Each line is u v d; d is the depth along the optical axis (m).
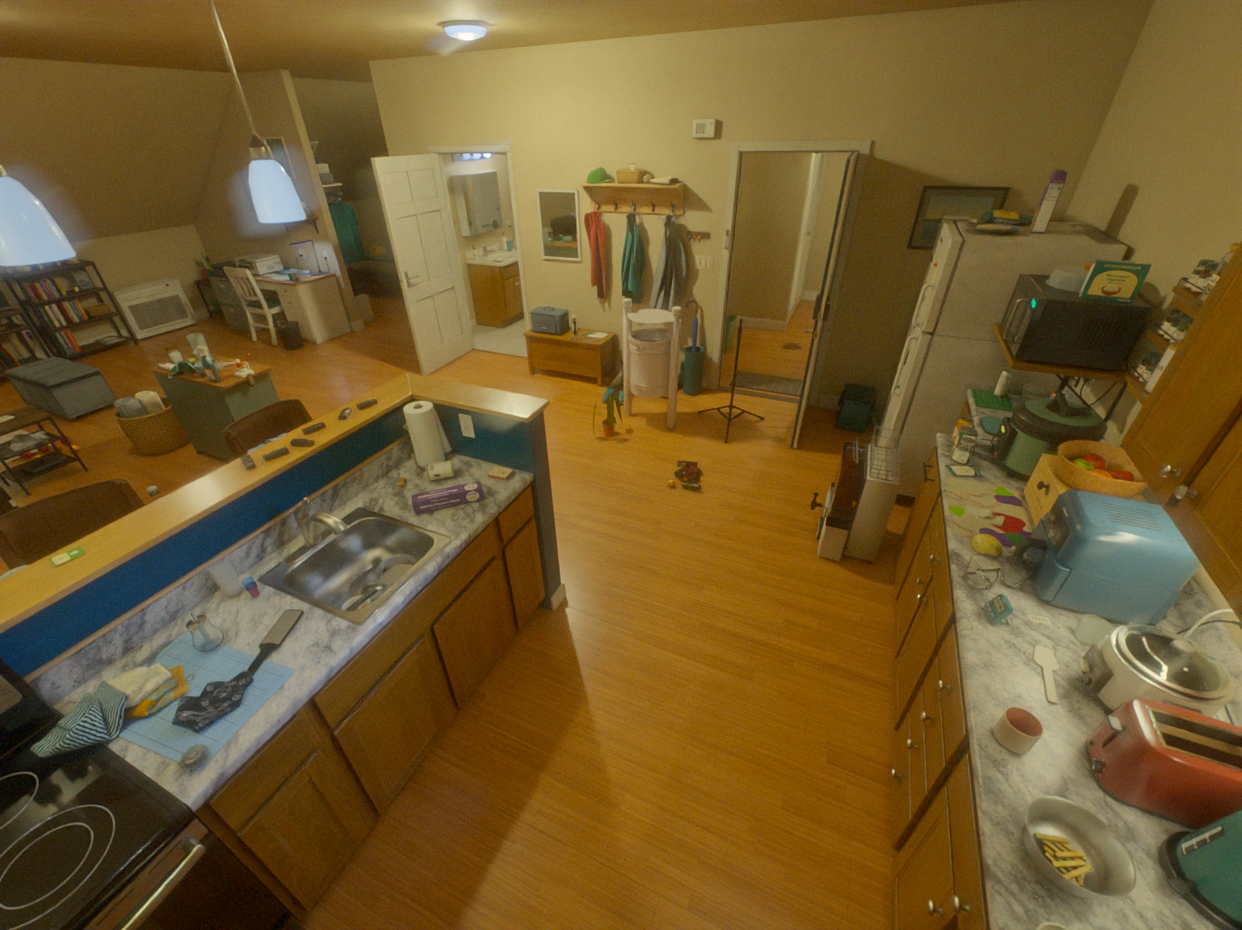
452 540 1.986
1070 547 1.555
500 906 1.782
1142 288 2.318
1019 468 2.220
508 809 2.036
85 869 1.112
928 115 3.523
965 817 1.264
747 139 4.025
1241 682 1.352
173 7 2.755
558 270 5.271
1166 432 1.380
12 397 5.408
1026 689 1.424
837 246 3.483
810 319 7.016
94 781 1.264
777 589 2.967
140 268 6.836
